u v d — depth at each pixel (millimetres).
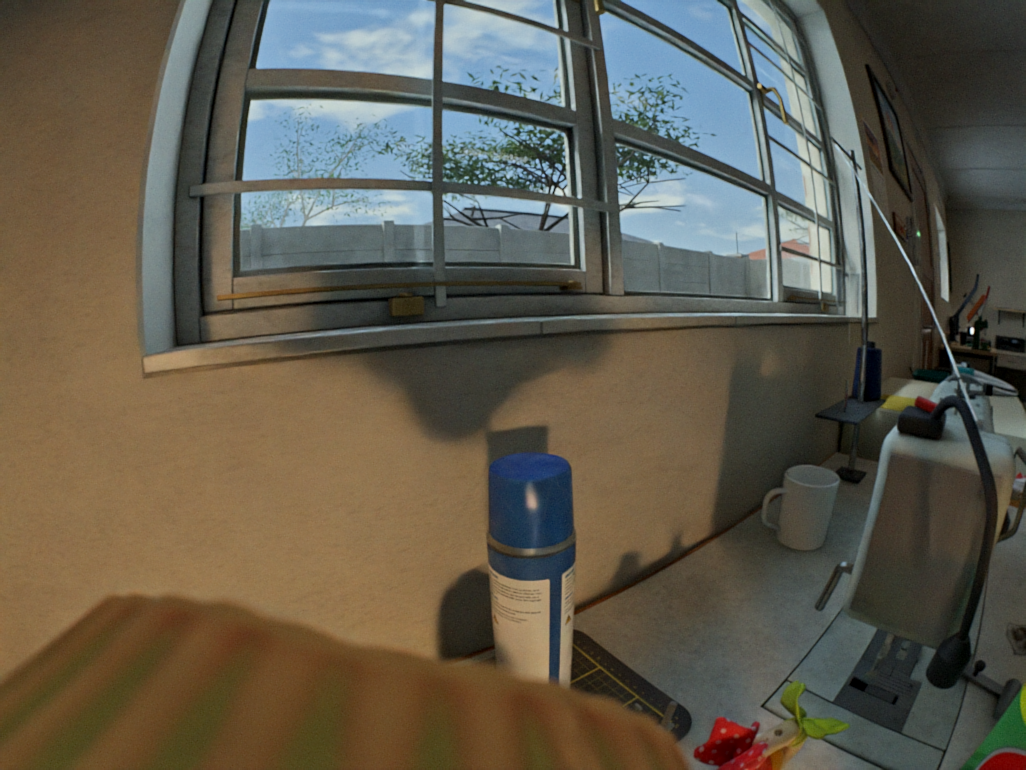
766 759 169
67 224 174
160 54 182
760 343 575
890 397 847
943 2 691
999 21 519
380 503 322
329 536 303
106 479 210
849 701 222
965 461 162
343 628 314
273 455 277
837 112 920
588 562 444
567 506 256
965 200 3035
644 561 495
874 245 940
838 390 804
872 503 225
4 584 148
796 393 667
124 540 218
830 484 490
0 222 137
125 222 200
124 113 180
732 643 341
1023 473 421
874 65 1170
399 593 338
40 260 166
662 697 289
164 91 202
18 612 153
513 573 251
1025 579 231
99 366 203
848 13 1012
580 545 434
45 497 180
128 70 171
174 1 172
